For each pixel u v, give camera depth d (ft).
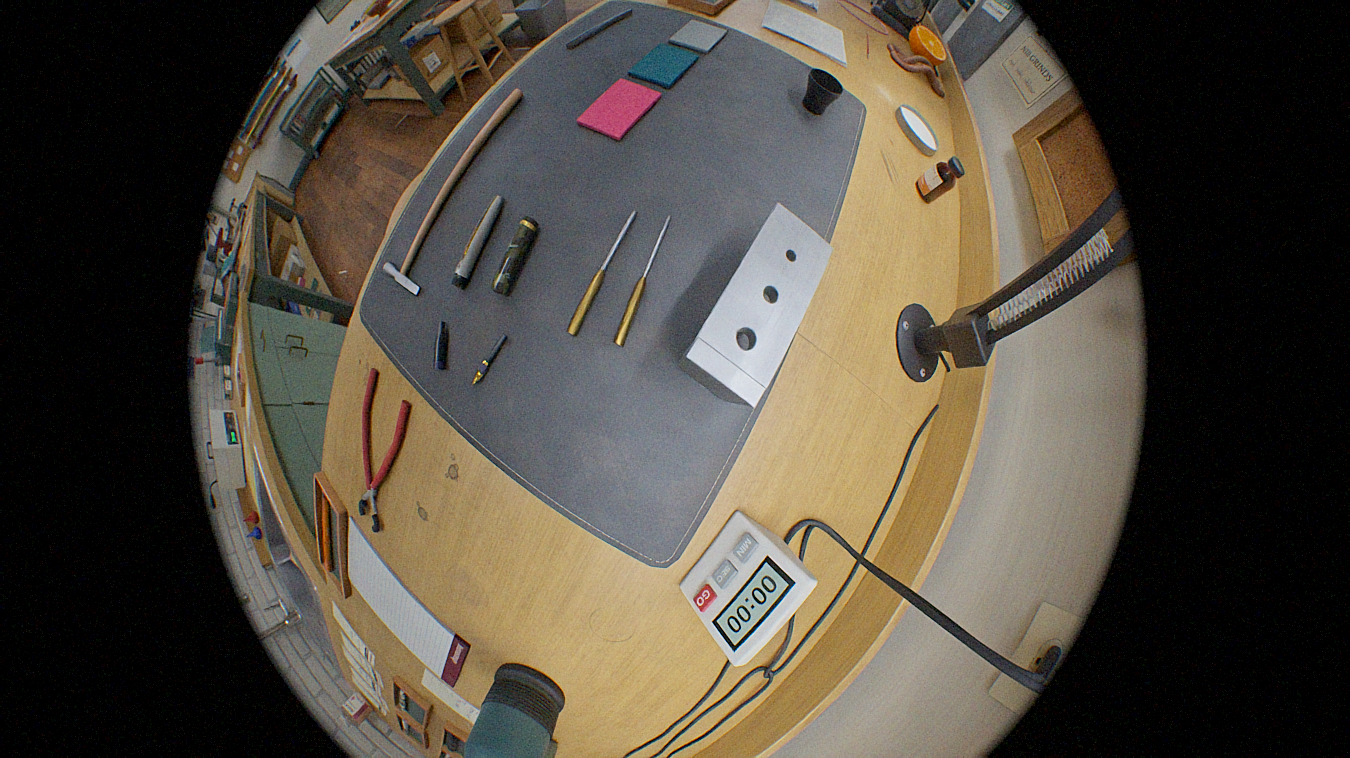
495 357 0.664
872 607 0.559
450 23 2.728
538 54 0.742
